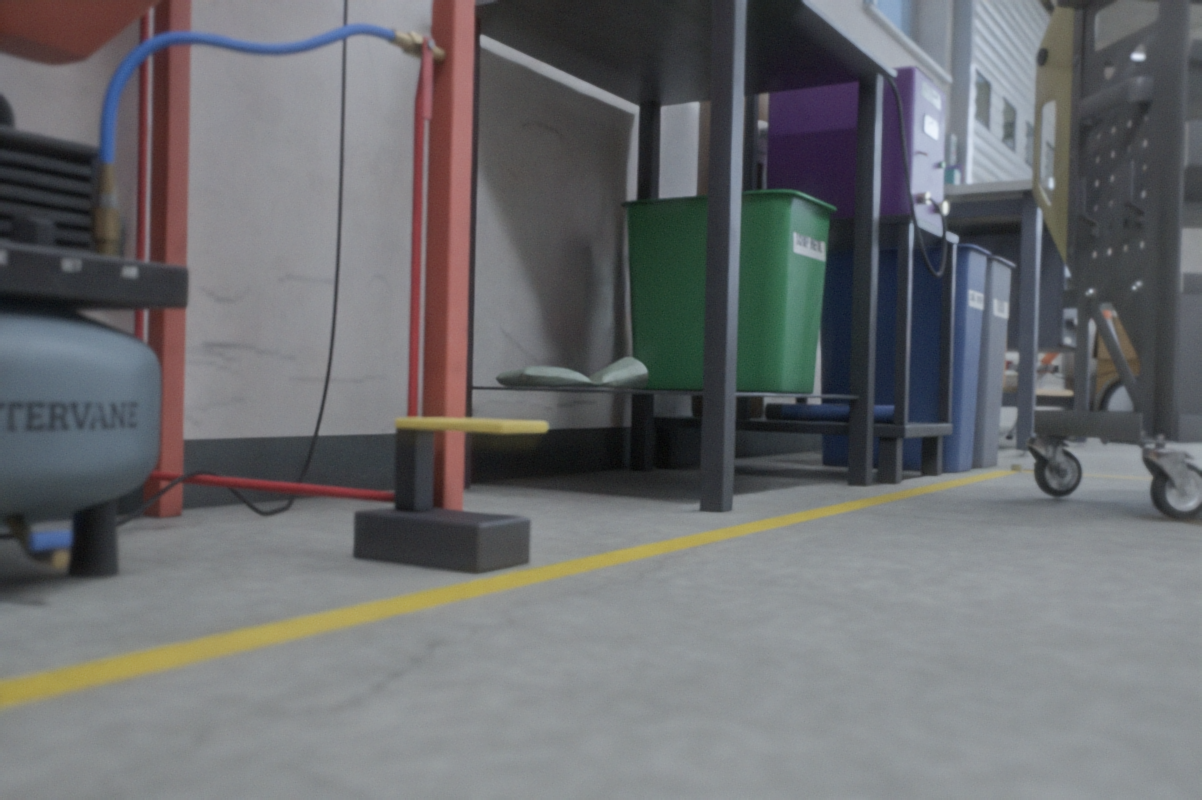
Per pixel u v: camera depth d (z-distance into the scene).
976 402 3.005
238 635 0.816
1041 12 6.568
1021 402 3.714
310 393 1.823
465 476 2.039
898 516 1.762
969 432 2.877
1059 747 0.609
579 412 2.505
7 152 1.042
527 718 0.635
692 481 2.350
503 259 2.253
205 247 1.643
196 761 0.552
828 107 2.535
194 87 1.621
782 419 2.587
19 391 0.887
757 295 2.150
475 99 2.037
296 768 0.545
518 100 2.284
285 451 1.778
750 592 1.055
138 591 0.989
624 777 0.543
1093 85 2.032
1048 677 0.762
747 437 3.269
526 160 2.312
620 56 2.257
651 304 2.271
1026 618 0.965
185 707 0.643
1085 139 2.053
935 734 0.626
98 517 1.053
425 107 1.214
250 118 1.707
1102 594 1.097
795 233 2.162
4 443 0.879
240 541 1.310
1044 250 4.257
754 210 2.146
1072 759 0.590
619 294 2.640
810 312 2.257
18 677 0.700
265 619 0.884
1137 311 1.886
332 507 1.691
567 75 2.432
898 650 0.830
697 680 0.728
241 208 1.696
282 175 1.762
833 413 2.518
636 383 2.096
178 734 0.594
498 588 1.029
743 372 2.171
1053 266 4.240
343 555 1.221
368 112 1.920
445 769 0.548
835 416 2.517
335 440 1.870
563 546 1.331
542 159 2.360
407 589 1.027
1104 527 1.684
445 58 1.259
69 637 0.809
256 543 1.297
